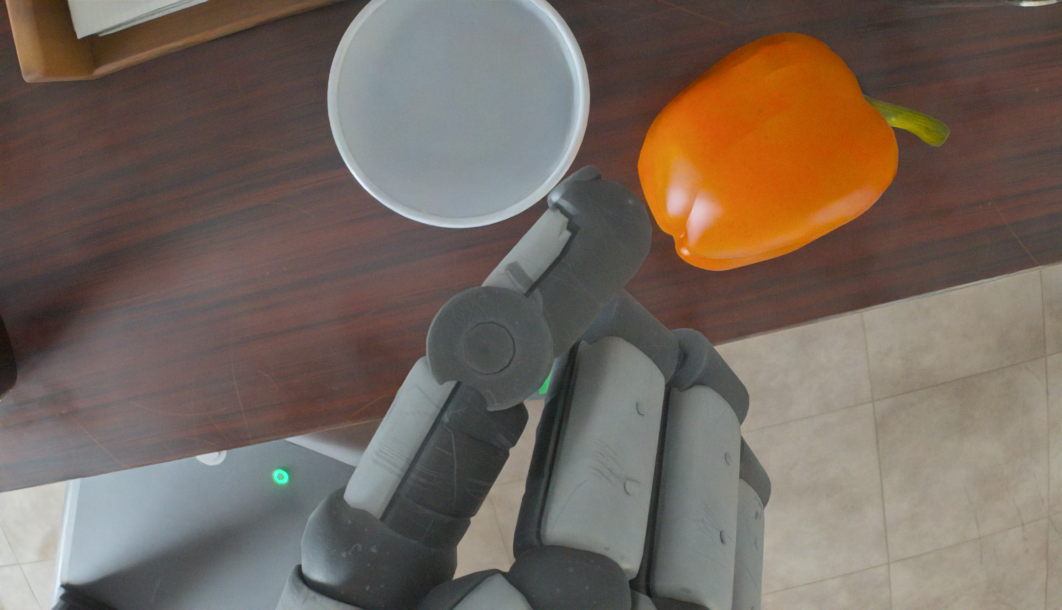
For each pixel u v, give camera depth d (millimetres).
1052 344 1237
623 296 134
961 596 1361
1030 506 1313
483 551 1346
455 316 114
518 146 317
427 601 112
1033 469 1295
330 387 358
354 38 268
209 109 327
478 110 317
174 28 307
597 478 114
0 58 321
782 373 1257
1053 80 316
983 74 317
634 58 320
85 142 331
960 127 323
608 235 115
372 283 345
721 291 343
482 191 307
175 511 1048
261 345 353
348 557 111
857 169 257
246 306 349
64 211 339
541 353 114
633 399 125
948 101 320
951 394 1262
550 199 121
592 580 106
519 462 1303
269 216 339
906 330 1236
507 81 315
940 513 1317
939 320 1230
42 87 325
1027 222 332
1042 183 328
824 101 258
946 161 327
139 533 1060
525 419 120
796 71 258
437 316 115
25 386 362
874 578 1351
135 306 350
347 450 1021
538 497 116
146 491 1042
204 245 342
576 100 278
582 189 117
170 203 338
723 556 127
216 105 327
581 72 267
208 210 338
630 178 332
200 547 1062
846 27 314
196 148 332
